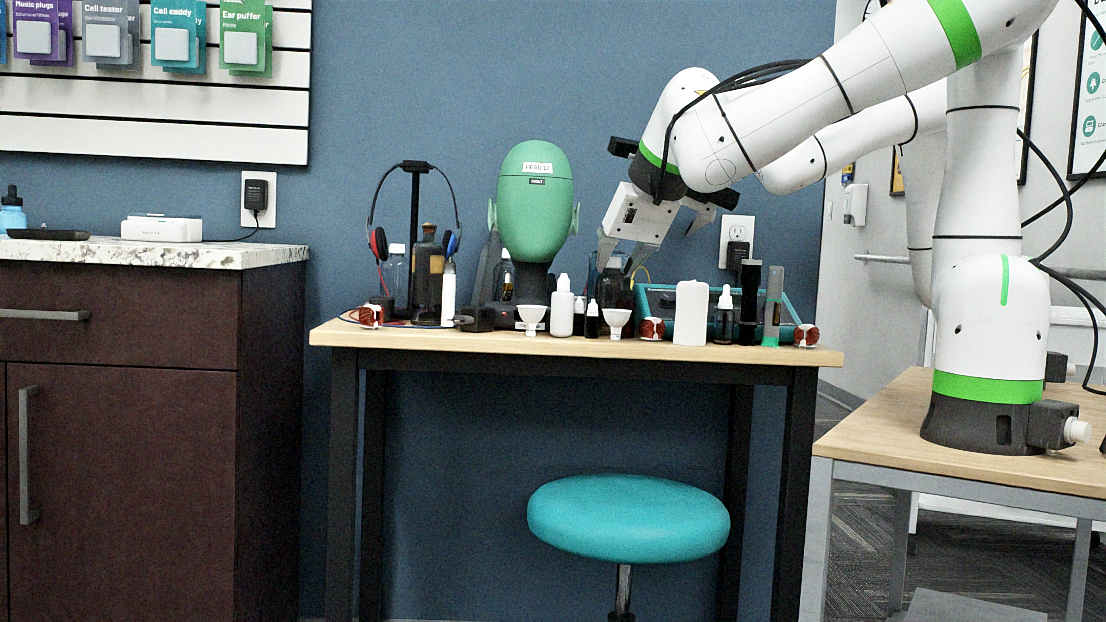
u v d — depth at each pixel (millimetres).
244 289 1469
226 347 1446
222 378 1450
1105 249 3166
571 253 1945
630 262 1596
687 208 1948
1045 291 1164
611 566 2014
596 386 1974
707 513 1490
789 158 1560
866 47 1193
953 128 1363
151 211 1892
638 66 1915
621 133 1926
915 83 1203
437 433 1967
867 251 5274
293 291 1812
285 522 1827
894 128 1617
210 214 1899
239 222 1903
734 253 1923
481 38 1893
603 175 1932
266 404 1639
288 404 1811
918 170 1872
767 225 1960
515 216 1553
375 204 1725
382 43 1884
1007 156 1333
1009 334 1155
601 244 1547
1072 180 3371
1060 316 2797
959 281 1192
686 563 2023
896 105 1613
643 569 2019
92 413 1445
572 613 2020
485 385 1962
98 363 1438
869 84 1203
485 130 1911
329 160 1901
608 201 1938
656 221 1524
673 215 1522
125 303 1431
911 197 1902
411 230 1719
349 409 1495
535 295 1620
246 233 1906
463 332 1523
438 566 1995
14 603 1467
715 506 1532
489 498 1986
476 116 1907
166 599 1479
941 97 1619
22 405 1398
